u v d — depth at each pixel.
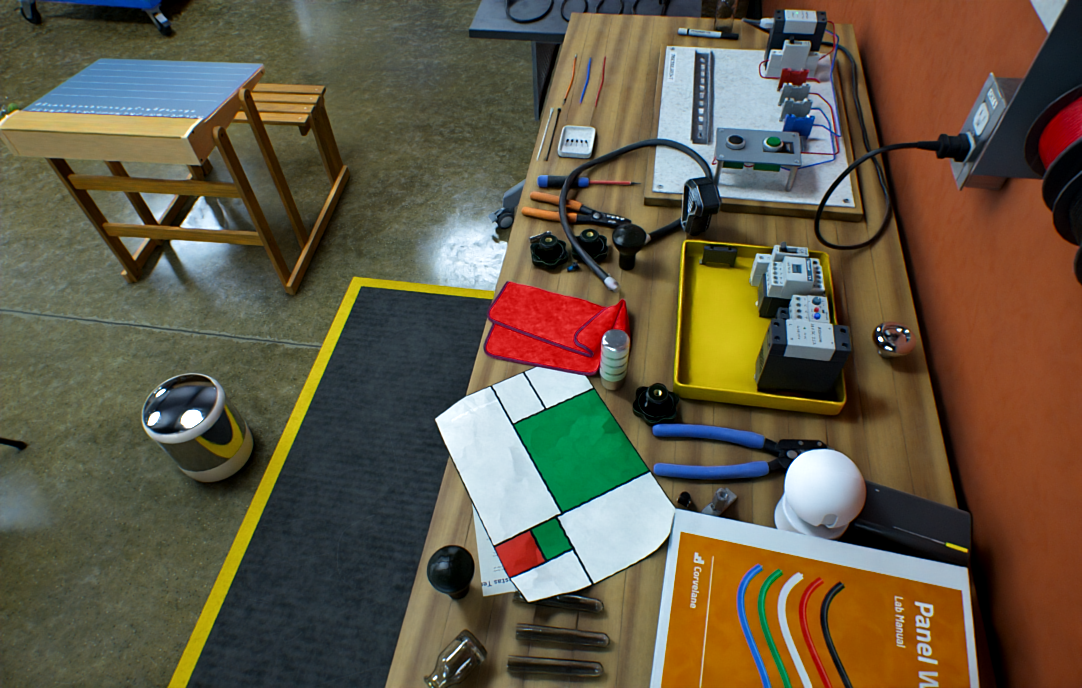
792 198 1.102
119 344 2.190
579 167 1.170
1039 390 0.714
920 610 0.684
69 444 1.968
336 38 3.321
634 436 0.872
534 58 2.028
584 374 0.931
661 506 0.811
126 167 2.762
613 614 0.739
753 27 1.473
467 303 2.216
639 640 0.722
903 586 0.697
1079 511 0.633
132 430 1.988
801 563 0.716
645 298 1.014
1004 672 0.721
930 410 0.876
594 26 1.505
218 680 1.551
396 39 3.290
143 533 1.790
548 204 1.151
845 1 1.660
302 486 1.840
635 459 0.851
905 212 1.134
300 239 2.344
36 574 1.735
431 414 1.962
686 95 1.292
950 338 0.926
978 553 0.797
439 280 2.301
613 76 1.380
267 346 2.158
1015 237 0.792
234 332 2.200
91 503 1.850
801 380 0.870
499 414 0.900
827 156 1.163
